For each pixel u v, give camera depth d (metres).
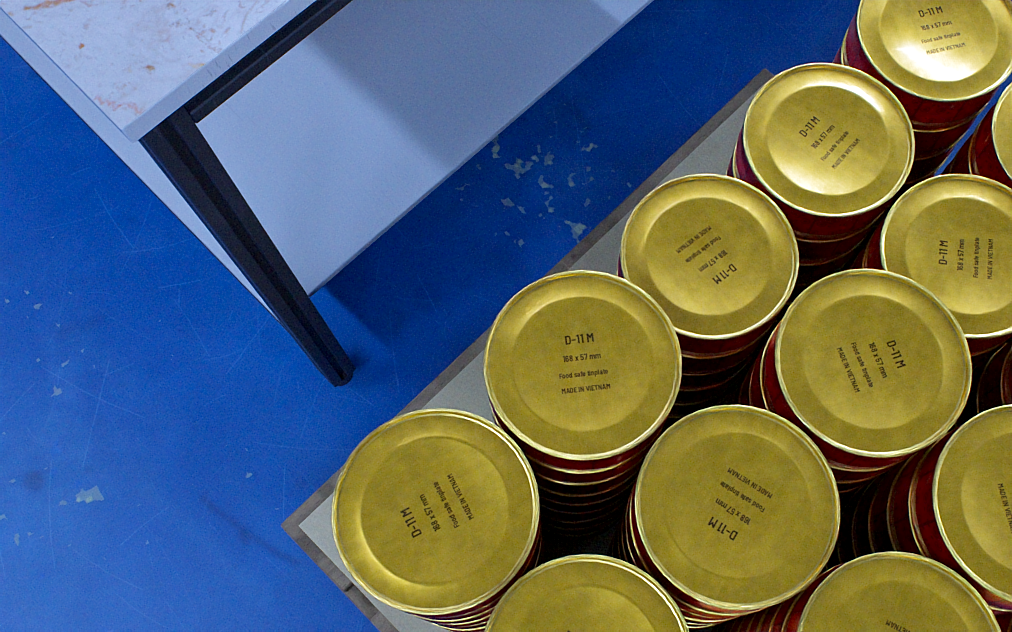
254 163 1.344
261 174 1.340
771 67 1.667
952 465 0.815
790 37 1.683
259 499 1.457
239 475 1.466
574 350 0.836
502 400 0.823
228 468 1.468
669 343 0.839
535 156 1.615
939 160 1.109
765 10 1.697
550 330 0.840
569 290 0.850
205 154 0.865
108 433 1.479
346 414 1.493
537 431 0.816
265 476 1.466
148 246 1.561
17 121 1.616
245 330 1.526
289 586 1.424
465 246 1.570
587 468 0.843
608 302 0.847
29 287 1.539
